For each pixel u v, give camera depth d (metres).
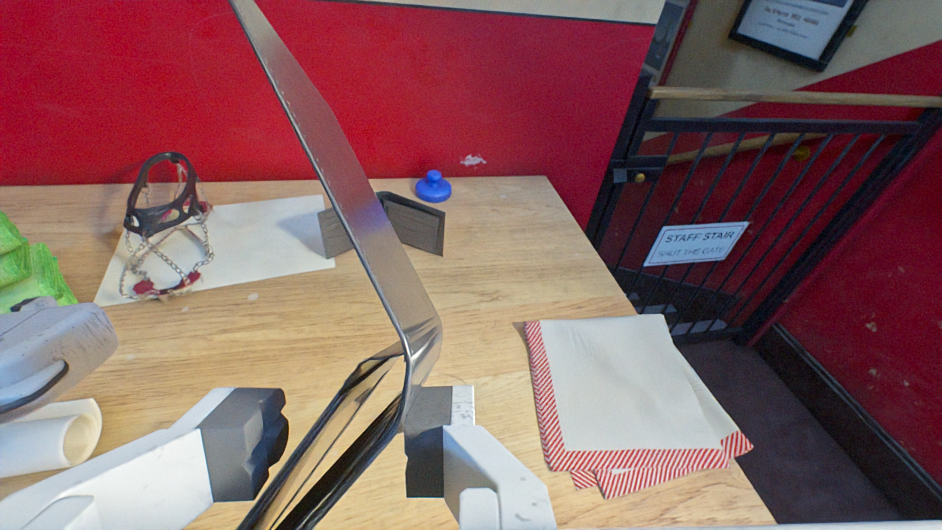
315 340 0.496
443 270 0.617
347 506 0.364
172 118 0.654
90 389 0.421
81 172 0.679
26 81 0.581
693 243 1.181
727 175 1.759
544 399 0.461
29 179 0.669
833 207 1.352
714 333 1.612
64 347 0.224
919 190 1.170
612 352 0.504
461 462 0.072
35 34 0.548
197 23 0.578
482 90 0.733
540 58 0.717
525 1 0.651
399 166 0.799
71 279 0.530
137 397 0.420
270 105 0.673
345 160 0.122
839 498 1.276
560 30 0.693
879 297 1.283
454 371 0.483
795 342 1.551
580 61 0.736
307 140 0.078
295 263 0.595
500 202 0.783
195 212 0.564
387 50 0.655
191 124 0.666
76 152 0.657
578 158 0.880
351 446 0.121
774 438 1.412
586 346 0.513
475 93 0.734
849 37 1.274
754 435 1.413
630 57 0.752
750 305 1.690
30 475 0.357
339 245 0.607
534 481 0.063
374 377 0.113
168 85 0.622
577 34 0.703
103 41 0.569
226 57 0.614
